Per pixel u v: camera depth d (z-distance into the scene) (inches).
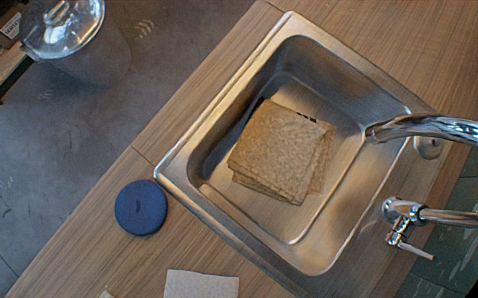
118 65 55.95
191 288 17.35
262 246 18.51
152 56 62.26
